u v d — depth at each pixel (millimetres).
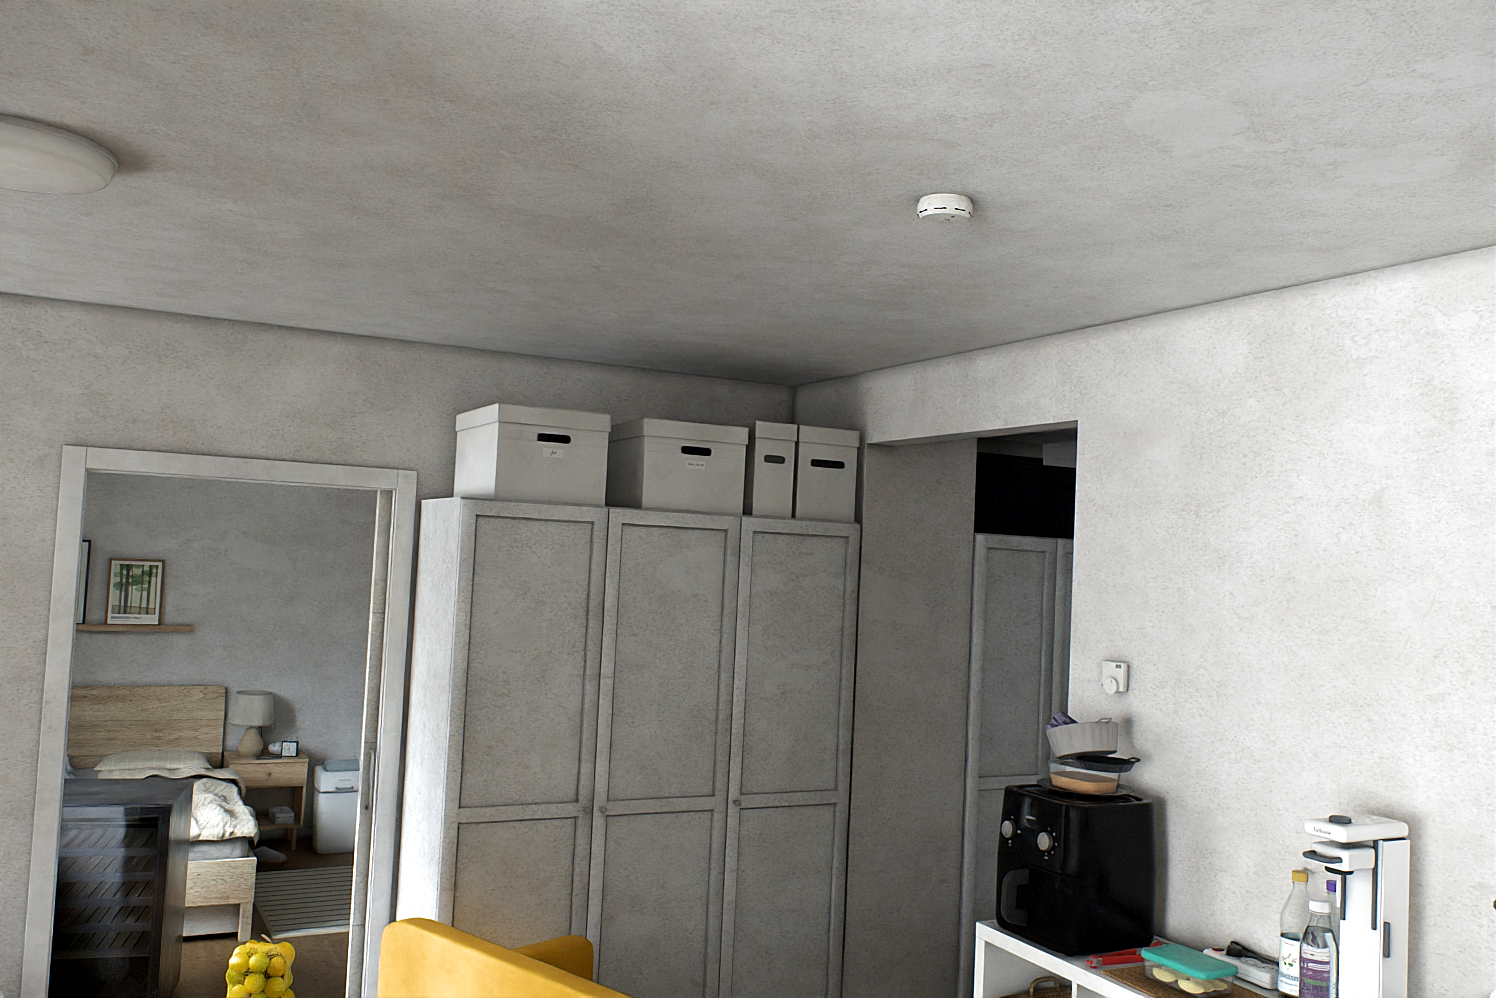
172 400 4198
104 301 4054
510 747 4094
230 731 7748
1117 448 3572
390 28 1786
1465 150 2071
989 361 4120
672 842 4345
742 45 1787
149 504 7576
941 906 4856
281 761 7524
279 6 1730
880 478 4780
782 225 2739
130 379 4142
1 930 3937
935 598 4880
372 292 3697
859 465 4787
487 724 4062
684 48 1807
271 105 2130
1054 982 3408
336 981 5374
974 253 2902
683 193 2532
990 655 4983
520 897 4097
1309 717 2952
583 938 4043
